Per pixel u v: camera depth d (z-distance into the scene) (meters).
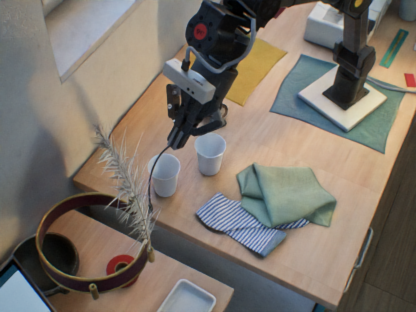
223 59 0.888
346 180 1.275
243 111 1.395
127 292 1.126
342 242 1.176
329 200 1.211
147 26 1.318
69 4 1.206
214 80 0.894
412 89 1.460
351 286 1.927
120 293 1.124
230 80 0.906
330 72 1.470
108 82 1.251
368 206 1.233
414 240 2.045
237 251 1.156
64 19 1.175
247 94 1.430
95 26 1.164
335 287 1.113
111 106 1.310
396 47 1.557
